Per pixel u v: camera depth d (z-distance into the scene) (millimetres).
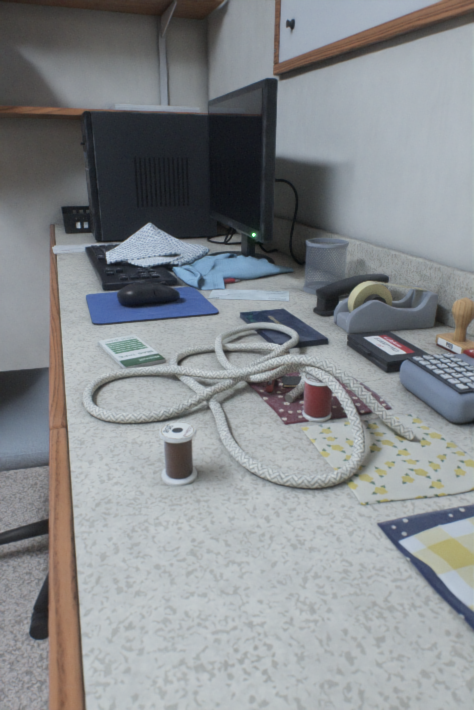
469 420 519
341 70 1068
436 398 535
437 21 779
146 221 1566
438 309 842
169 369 613
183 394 583
